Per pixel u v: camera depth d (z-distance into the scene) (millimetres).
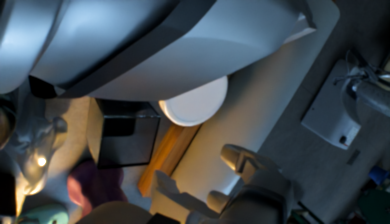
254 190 183
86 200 373
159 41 64
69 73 71
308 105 2269
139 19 58
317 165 2969
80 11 51
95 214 128
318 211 3844
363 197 4640
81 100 372
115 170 428
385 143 4229
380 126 3646
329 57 2117
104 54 65
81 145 404
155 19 60
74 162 411
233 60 97
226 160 288
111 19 55
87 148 412
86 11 51
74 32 55
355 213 5230
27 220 393
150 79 92
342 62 2130
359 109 2918
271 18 80
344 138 2057
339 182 3731
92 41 59
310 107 2245
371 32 2318
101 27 56
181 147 468
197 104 354
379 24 2339
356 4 2000
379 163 4614
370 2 2097
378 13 2245
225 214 167
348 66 2079
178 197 199
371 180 4796
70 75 72
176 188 213
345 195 4272
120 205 138
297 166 2697
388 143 4351
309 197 3327
